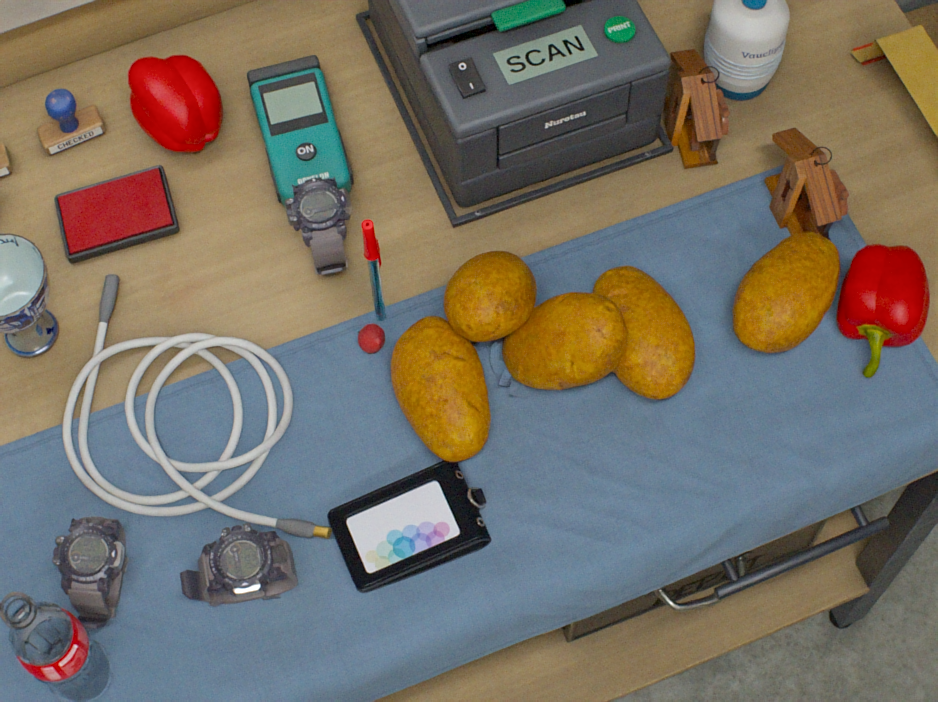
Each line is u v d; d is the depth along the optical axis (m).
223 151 1.329
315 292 1.265
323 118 1.309
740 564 1.786
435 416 1.149
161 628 1.134
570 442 1.201
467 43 1.221
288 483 1.187
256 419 1.212
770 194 1.303
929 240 1.284
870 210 1.298
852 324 1.208
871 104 1.348
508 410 1.214
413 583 1.150
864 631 2.046
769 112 1.344
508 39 1.222
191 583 1.117
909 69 1.302
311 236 1.220
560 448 1.199
